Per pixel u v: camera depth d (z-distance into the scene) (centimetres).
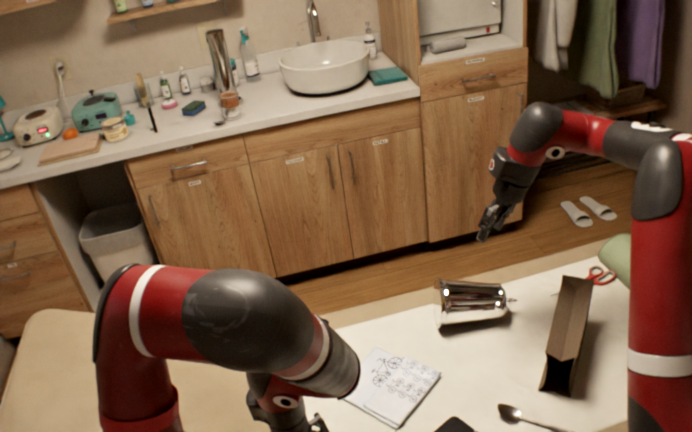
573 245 277.4
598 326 141.8
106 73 256.6
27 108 253.4
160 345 58.1
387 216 266.1
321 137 238.0
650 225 78.0
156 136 225.7
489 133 253.7
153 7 237.5
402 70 254.1
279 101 240.0
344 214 260.0
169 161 227.5
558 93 319.4
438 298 145.9
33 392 114.6
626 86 313.1
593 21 258.8
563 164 344.0
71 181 267.0
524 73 242.3
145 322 57.7
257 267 263.8
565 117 115.2
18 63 243.9
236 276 58.0
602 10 252.8
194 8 251.7
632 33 270.9
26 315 247.7
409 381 134.0
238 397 132.4
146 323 57.7
